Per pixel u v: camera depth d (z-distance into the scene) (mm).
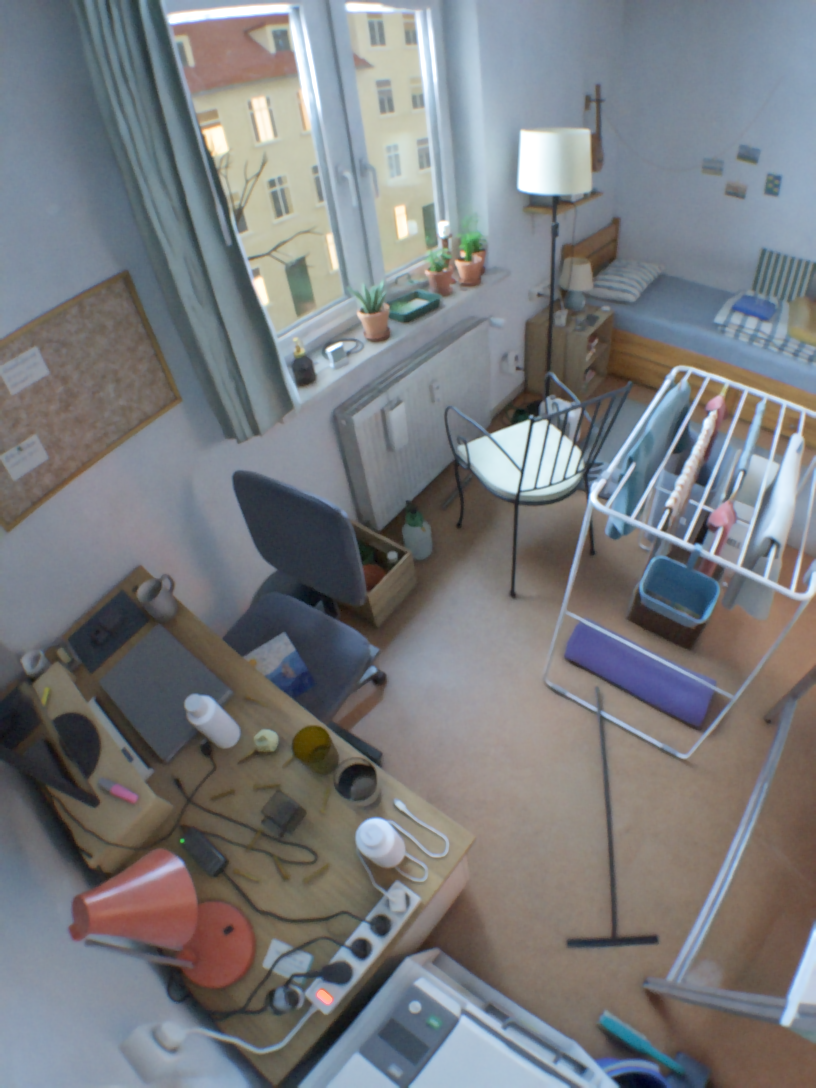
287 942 772
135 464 1323
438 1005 577
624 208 3128
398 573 2043
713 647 1839
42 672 1147
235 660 1191
